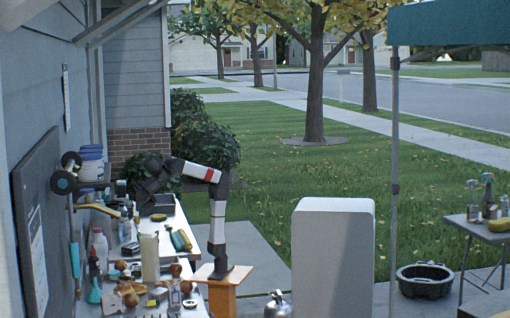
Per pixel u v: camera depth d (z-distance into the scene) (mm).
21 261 1246
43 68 1885
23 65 1482
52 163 1805
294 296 4116
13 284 1088
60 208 1951
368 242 3956
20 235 1239
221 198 2742
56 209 1833
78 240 2405
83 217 3425
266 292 4945
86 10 4561
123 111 8598
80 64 3806
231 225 6948
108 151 8617
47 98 1996
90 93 4649
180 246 3299
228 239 6421
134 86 8585
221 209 2770
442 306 4521
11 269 1083
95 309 2520
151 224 3834
